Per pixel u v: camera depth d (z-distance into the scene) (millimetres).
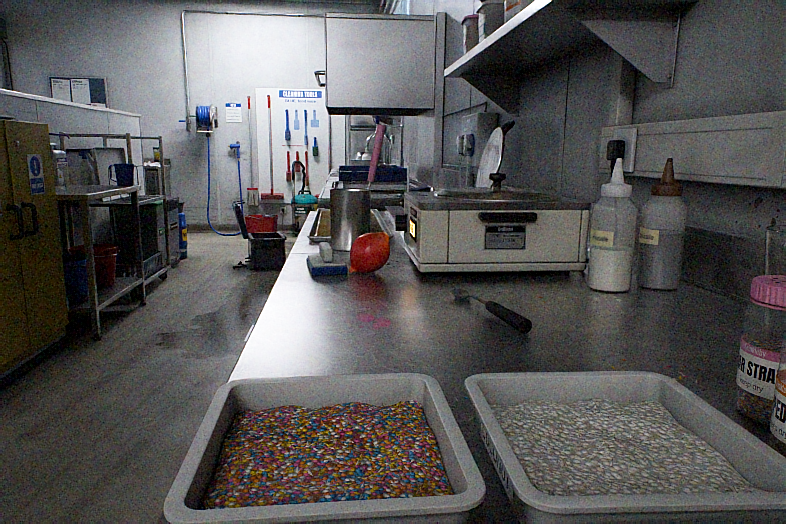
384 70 3413
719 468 386
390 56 3402
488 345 687
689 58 1052
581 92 1513
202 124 7491
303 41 7650
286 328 746
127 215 5082
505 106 2044
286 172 7868
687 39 1058
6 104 3642
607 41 1089
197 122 7449
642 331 747
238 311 4139
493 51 1531
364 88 3422
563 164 1635
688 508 313
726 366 629
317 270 1051
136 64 7528
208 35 7535
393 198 2714
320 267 1054
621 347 685
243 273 5401
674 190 946
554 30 1265
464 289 963
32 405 2627
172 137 7731
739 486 363
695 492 357
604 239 938
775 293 475
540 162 1822
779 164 777
